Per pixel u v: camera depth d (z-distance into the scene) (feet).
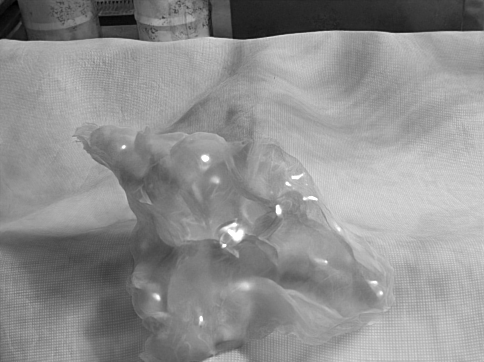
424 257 2.017
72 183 2.999
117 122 3.314
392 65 3.112
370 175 2.727
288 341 1.851
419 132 3.003
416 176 2.830
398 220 2.444
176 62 3.351
